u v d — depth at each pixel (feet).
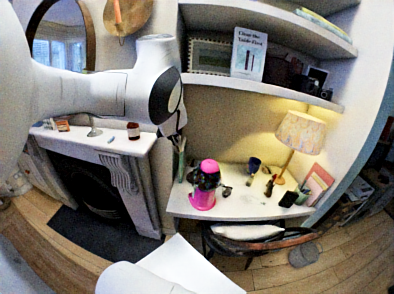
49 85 0.281
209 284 0.998
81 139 1.531
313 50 1.548
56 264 1.642
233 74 1.651
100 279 0.359
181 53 1.852
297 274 1.939
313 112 2.185
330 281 1.314
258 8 1.040
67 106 0.393
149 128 1.915
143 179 2.135
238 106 2.581
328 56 1.478
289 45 1.768
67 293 1.139
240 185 2.497
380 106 0.718
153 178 2.393
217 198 2.183
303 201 1.804
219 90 2.481
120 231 3.299
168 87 0.561
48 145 2.142
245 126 2.759
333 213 2.122
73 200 3.461
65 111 0.394
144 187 2.235
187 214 1.859
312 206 1.790
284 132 2.041
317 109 2.060
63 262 1.795
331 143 1.665
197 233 3.624
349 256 1.652
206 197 1.842
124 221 3.668
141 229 3.046
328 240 2.553
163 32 1.302
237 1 1.039
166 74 0.573
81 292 1.326
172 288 0.448
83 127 1.930
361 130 1.049
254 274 2.277
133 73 0.541
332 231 2.806
